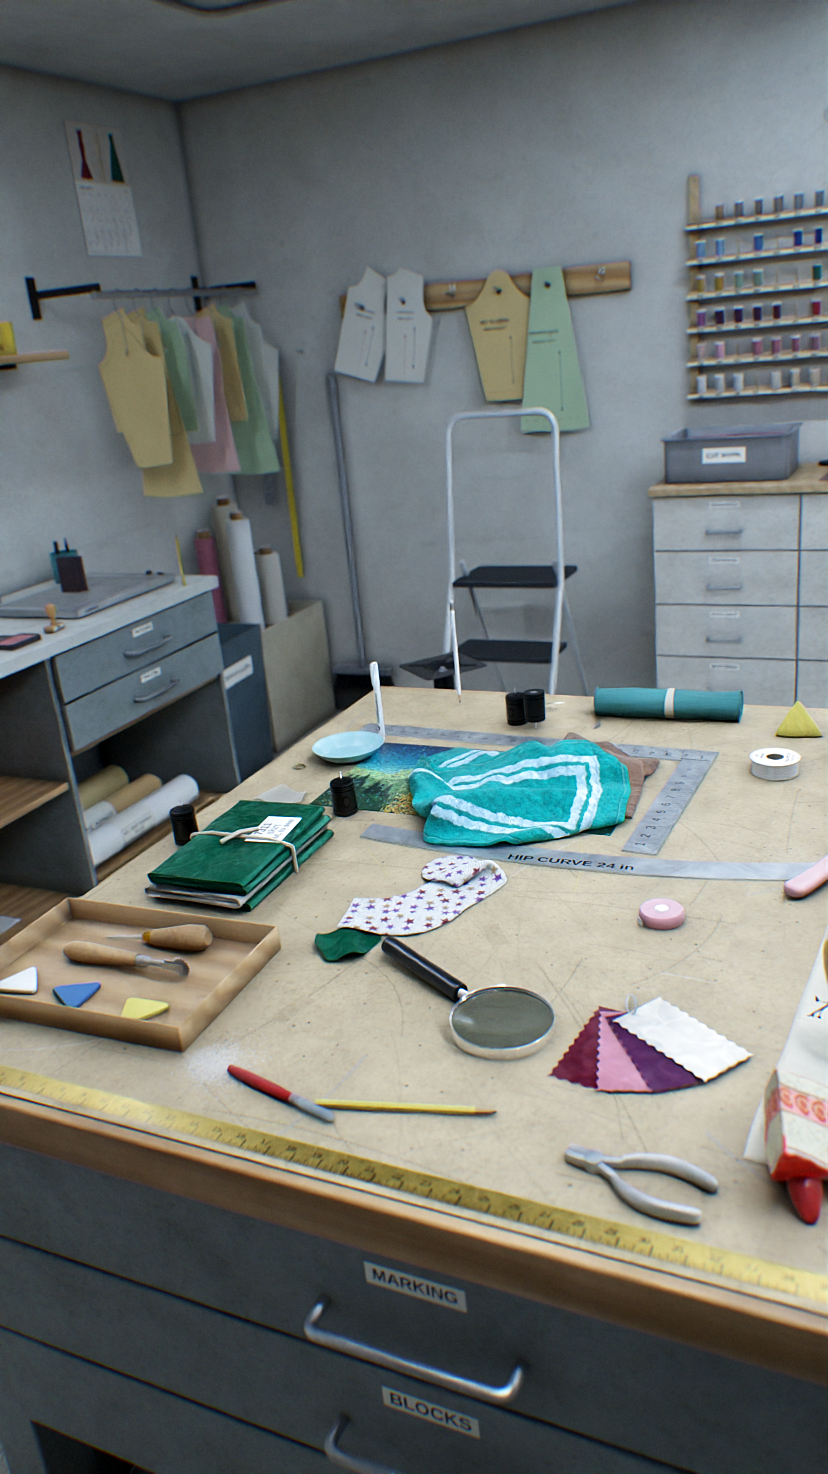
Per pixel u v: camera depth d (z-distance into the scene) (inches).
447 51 147.83
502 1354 34.65
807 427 145.51
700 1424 32.15
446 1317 35.14
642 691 72.33
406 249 159.48
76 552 144.30
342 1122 38.24
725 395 145.60
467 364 161.65
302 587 187.07
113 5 117.71
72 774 120.52
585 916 49.69
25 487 143.90
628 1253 31.79
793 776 61.71
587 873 53.47
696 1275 30.85
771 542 134.23
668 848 55.12
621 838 56.65
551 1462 35.47
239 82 157.86
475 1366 35.38
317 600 186.72
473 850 56.79
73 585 132.60
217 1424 42.85
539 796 59.21
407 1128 37.64
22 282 141.27
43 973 49.28
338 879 55.35
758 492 132.27
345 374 170.23
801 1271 30.62
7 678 118.95
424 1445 37.91
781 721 69.91
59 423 148.67
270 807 60.54
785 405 145.69
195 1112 39.49
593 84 141.90
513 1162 35.65
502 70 145.82
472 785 63.57
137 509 164.09
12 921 121.65
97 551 156.90
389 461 172.25
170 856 55.78
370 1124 38.01
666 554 140.11
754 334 144.26
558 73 143.15
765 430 143.77
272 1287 38.37
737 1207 33.01
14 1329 46.84
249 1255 38.28
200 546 169.56
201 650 138.95
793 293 140.70
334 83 155.51
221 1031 44.01
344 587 183.62
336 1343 35.54
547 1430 35.01
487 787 62.31
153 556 168.09
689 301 146.14
